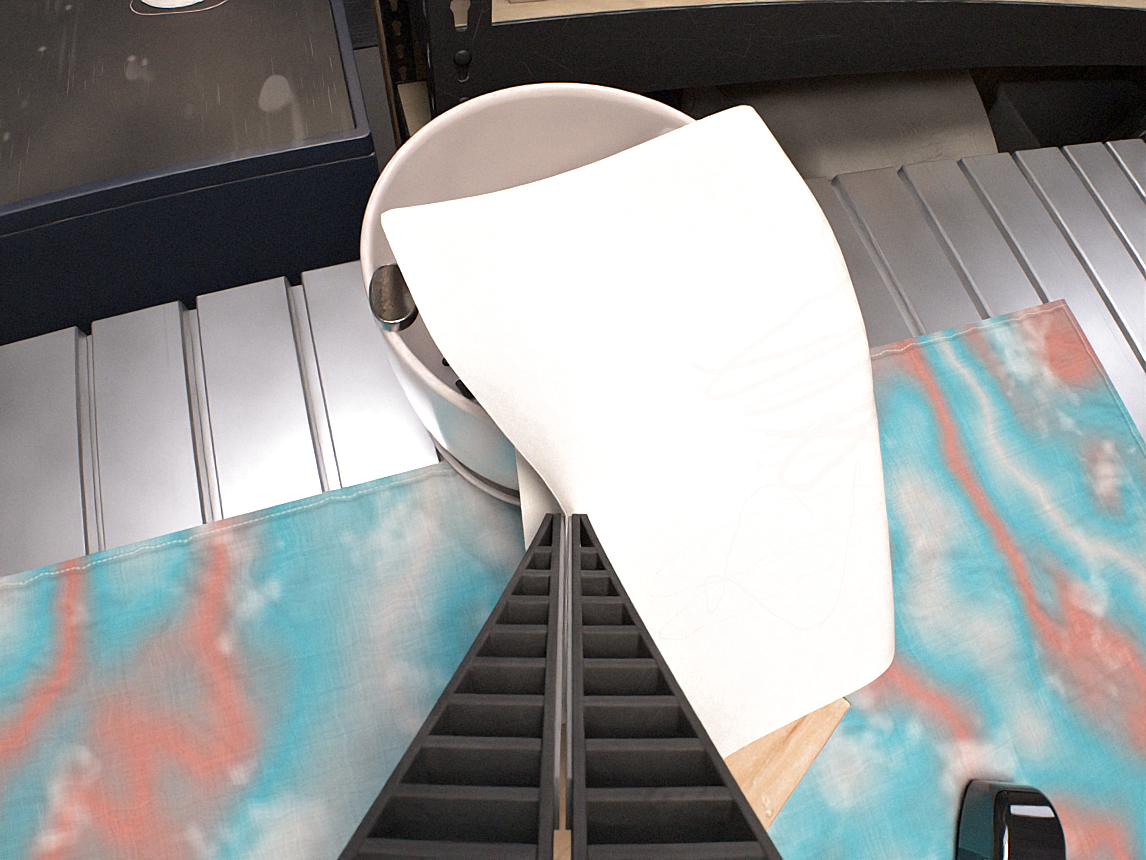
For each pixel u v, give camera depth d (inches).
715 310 8.25
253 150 13.65
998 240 17.33
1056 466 14.89
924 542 13.75
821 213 8.59
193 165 13.34
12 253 13.46
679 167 8.37
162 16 15.39
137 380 12.92
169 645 11.21
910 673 12.69
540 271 8.11
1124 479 15.03
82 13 15.19
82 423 12.56
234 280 17.22
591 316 8.13
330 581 12.00
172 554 11.78
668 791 3.83
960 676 12.78
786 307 8.26
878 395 14.92
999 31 19.51
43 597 11.16
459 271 7.68
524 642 5.22
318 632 11.65
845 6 17.08
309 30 15.68
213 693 11.04
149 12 15.41
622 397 8.01
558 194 8.38
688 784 4.31
